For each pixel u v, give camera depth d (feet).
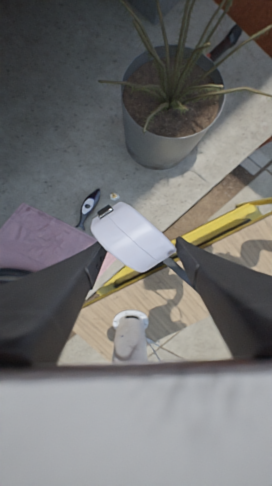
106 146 1.376
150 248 0.312
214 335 3.896
